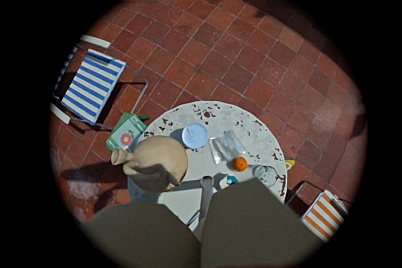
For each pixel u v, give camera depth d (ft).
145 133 1.877
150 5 4.506
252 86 4.338
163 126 1.883
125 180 4.159
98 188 4.134
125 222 0.335
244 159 1.743
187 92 4.317
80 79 3.329
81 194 4.108
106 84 3.263
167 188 1.258
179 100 4.301
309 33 4.475
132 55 4.383
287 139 4.251
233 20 4.475
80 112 3.193
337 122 4.292
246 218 0.256
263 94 4.325
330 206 2.979
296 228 0.172
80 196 4.110
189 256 0.401
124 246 0.260
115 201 4.115
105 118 4.260
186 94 4.313
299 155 4.225
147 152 1.159
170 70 4.354
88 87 3.289
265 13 4.506
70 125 4.241
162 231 0.383
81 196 4.113
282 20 4.491
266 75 4.361
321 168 4.203
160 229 0.382
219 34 4.435
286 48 4.425
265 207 0.253
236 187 0.406
